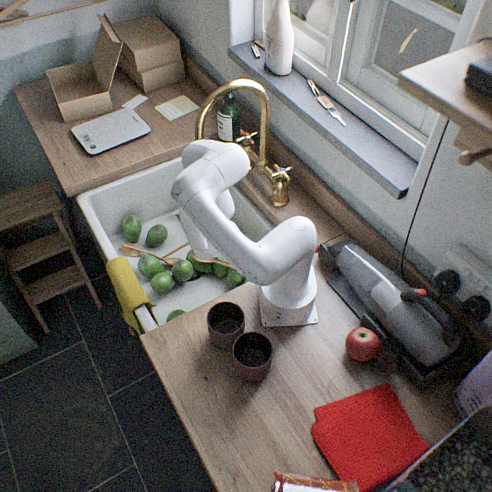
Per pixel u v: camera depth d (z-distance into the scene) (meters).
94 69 1.681
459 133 0.767
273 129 1.361
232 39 1.367
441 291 0.921
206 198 0.814
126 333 2.037
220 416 0.901
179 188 0.822
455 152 0.814
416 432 0.862
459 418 0.891
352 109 1.139
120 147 1.450
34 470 1.678
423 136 0.996
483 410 0.697
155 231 1.451
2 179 1.941
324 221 1.232
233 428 0.885
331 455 0.841
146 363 1.943
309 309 1.009
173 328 1.028
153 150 1.438
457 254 0.872
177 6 1.596
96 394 1.859
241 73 1.390
